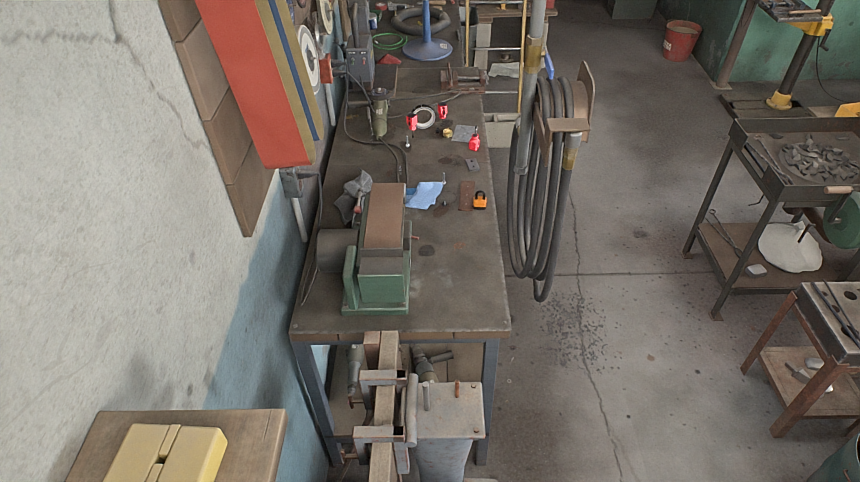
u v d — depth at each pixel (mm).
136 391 810
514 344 2540
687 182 3401
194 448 636
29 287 604
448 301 1572
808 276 2523
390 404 1239
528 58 909
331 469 2128
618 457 2147
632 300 2722
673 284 2794
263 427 696
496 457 2153
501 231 3101
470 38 3929
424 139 2180
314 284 1627
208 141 1076
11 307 578
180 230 955
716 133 3794
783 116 3842
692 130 3826
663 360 2466
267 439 685
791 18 3388
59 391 648
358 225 1767
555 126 850
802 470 2100
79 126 692
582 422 2255
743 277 2524
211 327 1077
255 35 960
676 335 2565
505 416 2279
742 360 2460
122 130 785
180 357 948
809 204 2128
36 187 616
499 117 3669
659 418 2263
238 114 1180
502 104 4119
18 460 584
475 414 1224
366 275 1369
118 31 779
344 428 1964
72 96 679
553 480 2085
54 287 642
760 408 2289
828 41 4102
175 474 614
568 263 2912
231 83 1023
